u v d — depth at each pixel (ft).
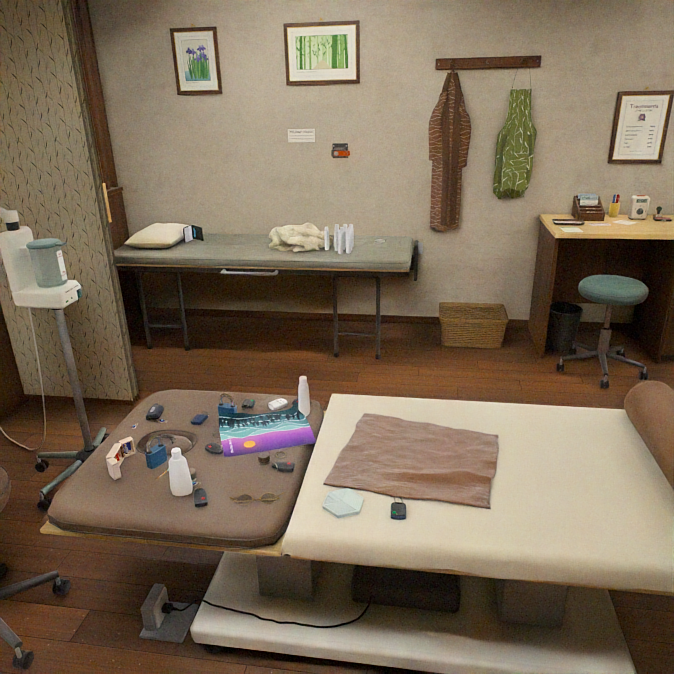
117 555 6.906
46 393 10.105
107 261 8.932
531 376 10.906
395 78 11.525
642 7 10.447
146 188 13.208
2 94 8.165
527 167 11.567
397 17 11.106
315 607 5.724
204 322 13.868
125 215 13.511
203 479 5.222
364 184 12.422
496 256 12.585
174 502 4.941
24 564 6.808
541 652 5.213
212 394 6.702
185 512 4.823
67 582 6.393
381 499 4.887
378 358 11.739
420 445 5.594
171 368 11.583
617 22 10.593
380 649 5.297
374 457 5.421
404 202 12.439
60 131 8.253
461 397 10.230
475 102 11.471
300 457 5.526
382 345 12.383
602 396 10.147
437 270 12.906
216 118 12.362
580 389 10.398
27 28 7.765
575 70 10.992
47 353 9.773
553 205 11.996
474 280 12.865
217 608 5.740
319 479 5.164
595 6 10.550
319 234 11.651
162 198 13.242
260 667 5.519
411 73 11.445
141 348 12.531
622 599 6.149
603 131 11.321
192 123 12.481
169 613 5.903
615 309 12.633
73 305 9.337
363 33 11.302
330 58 11.530
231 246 11.933
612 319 12.729
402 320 13.475
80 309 9.346
